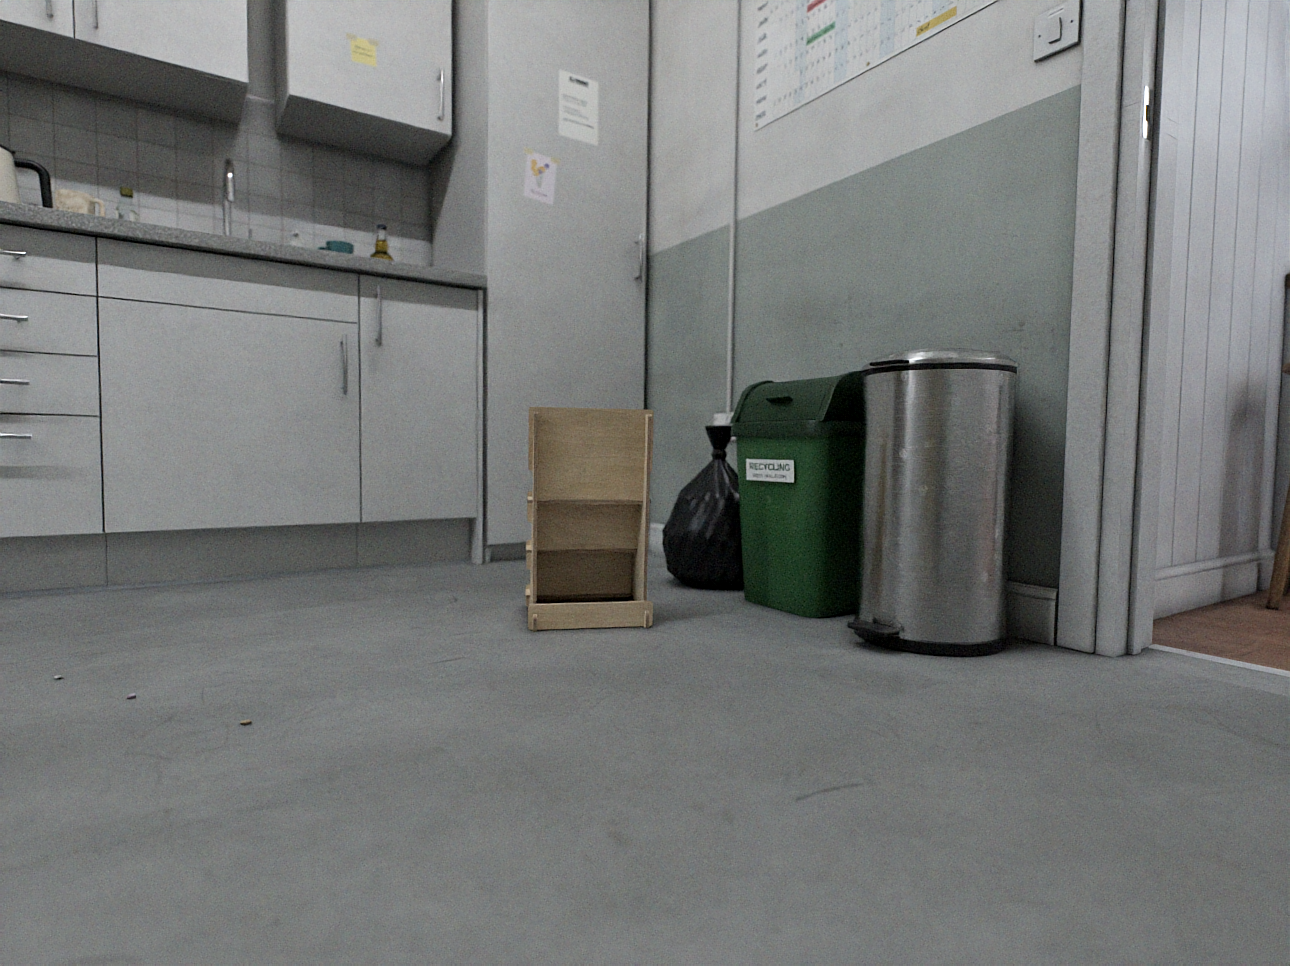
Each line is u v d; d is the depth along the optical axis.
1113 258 1.317
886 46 1.720
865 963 0.522
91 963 0.511
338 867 0.632
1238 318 1.862
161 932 0.545
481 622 1.529
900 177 1.697
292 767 0.827
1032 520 1.450
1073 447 1.363
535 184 2.330
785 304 2.022
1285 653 1.369
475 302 2.242
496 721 0.975
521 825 0.707
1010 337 1.481
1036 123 1.429
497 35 2.236
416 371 2.153
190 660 1.233
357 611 1.616
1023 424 1.462
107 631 1.415
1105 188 1.308
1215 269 1.765
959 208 1.571
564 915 0.571
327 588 1.873
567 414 1.471
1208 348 1.766
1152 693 1.127
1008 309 1.484
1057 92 1.394
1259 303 1.937
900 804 0.759
